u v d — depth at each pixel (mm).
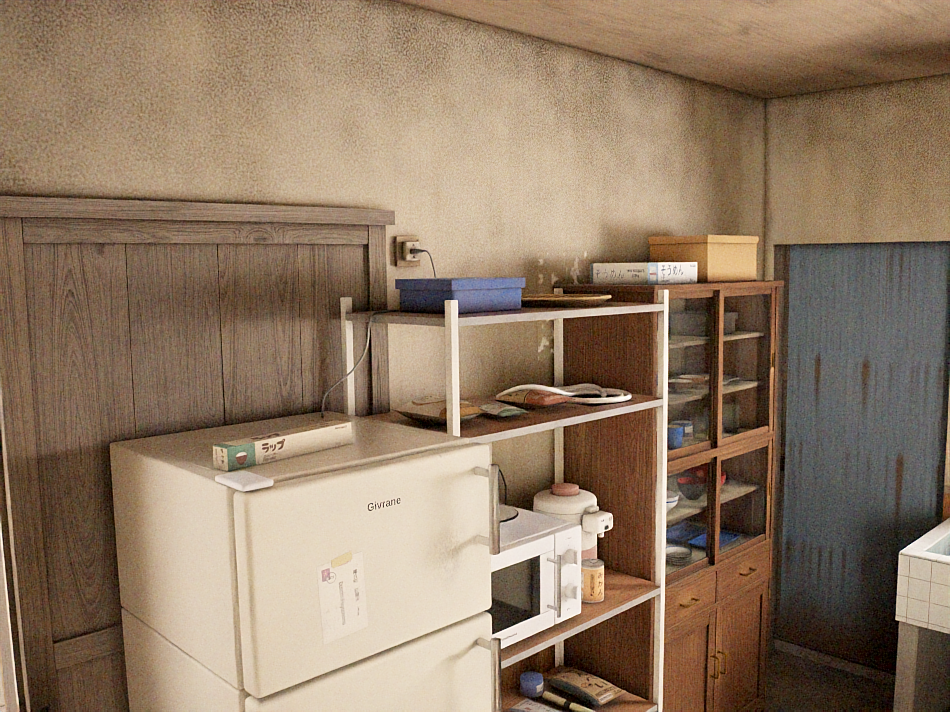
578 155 2940
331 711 1552
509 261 2738
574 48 2891
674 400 2816
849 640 3879
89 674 1852
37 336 1738
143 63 1883
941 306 3483
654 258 3146
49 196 1765
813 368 3907
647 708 2607
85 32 1790
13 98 1701
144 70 1886
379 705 1630
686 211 3426
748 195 3764
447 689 1754
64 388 1783
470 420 2219
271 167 2126
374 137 2339
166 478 1625
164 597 1684
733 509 3361
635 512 2724
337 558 1540
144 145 1898
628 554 2758
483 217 2645
